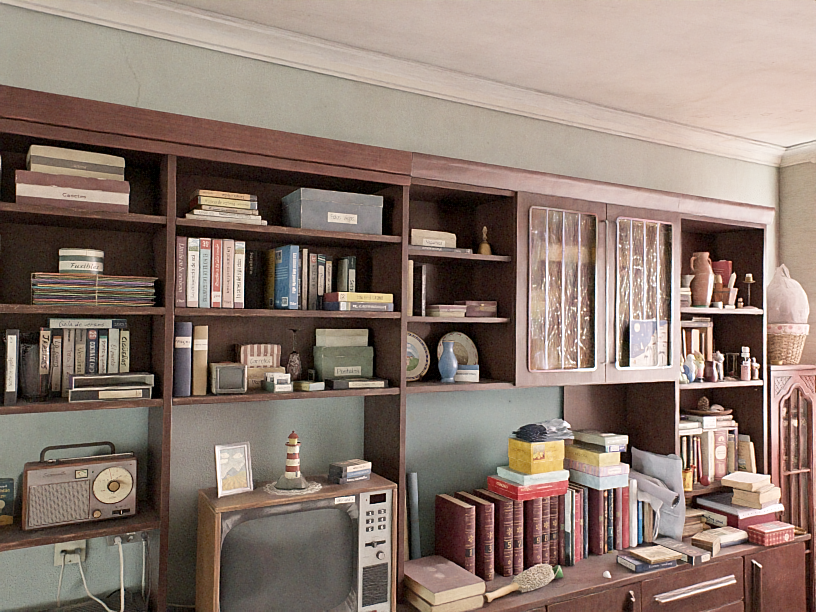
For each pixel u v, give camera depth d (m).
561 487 2.465
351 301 2.073
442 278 2.527
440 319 2.227
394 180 2.118
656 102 2.827
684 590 2.515
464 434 2.589
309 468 2.273
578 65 2.428
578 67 2.447
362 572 1.904
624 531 2.684
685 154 3.256
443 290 2.528
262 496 1.802
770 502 2.893
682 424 2.904
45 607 1.883
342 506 1.884
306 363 2.250
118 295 1.742
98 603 1.834
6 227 1.828
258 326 2.170
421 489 2.489
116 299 1.741
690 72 2.492
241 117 2.171
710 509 2.958
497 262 2.427
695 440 2.972
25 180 1.657
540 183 2.416
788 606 2.851
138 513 1.840
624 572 2.421
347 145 2.024
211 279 1.859
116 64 1.988
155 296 1.785
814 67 2.445
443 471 2.539
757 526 2.806
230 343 2.124
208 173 2.059
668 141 3.171
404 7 1.995
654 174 3.146
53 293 1.671
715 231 3.213
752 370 3.063
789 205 3.578
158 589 1.768
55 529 1.701
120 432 1.980
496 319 2.343
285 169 1.940
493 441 2.658
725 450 3.061
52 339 1.782
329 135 2.324
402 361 2.139
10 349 1.634
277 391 1.953
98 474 1.748
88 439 1.938
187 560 2.072
